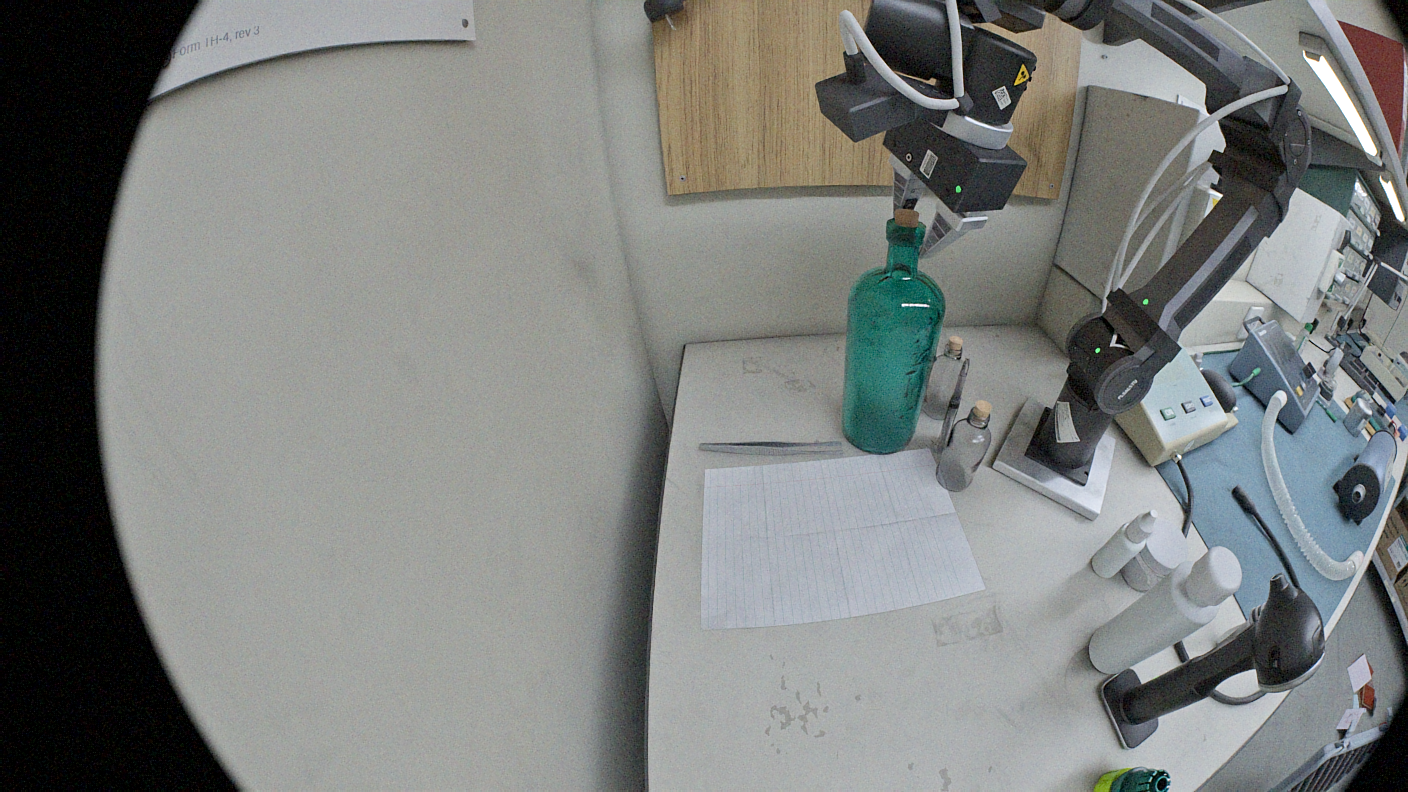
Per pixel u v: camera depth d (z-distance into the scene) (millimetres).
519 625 193
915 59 195
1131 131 350
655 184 457
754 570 328
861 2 334
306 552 67
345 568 84
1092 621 258
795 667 261
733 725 224
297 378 76
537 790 135
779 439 450
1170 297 261
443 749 90
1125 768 138
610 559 365
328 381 92
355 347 107
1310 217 385
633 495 470
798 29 351
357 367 108
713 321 583
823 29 353
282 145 54
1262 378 431
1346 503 216
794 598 307
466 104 164
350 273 103
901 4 171
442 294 168
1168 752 140
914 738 210
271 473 59
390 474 122
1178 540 253
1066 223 520
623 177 445
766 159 441
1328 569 180
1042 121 422
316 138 70
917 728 216
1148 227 364
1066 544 324
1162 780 101
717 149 427
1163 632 164
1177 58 160
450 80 144
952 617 285
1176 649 211
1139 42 344
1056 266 564
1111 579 286
